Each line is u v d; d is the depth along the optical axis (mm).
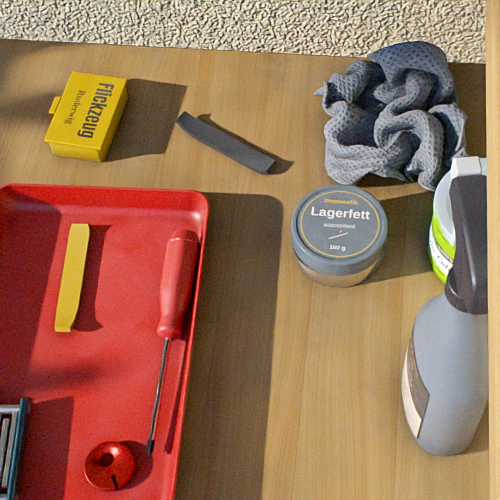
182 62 1009
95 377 827
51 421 809
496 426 335
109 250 892
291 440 793
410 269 869
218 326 850
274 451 789
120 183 934
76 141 930
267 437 795
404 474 774
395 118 903
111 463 788
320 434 794
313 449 788
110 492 775
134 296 866
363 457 782
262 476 779
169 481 773
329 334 840
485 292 579
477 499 760
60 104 954
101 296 868
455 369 673
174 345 839
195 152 948
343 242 838
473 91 969
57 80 1005
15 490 766
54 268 885
